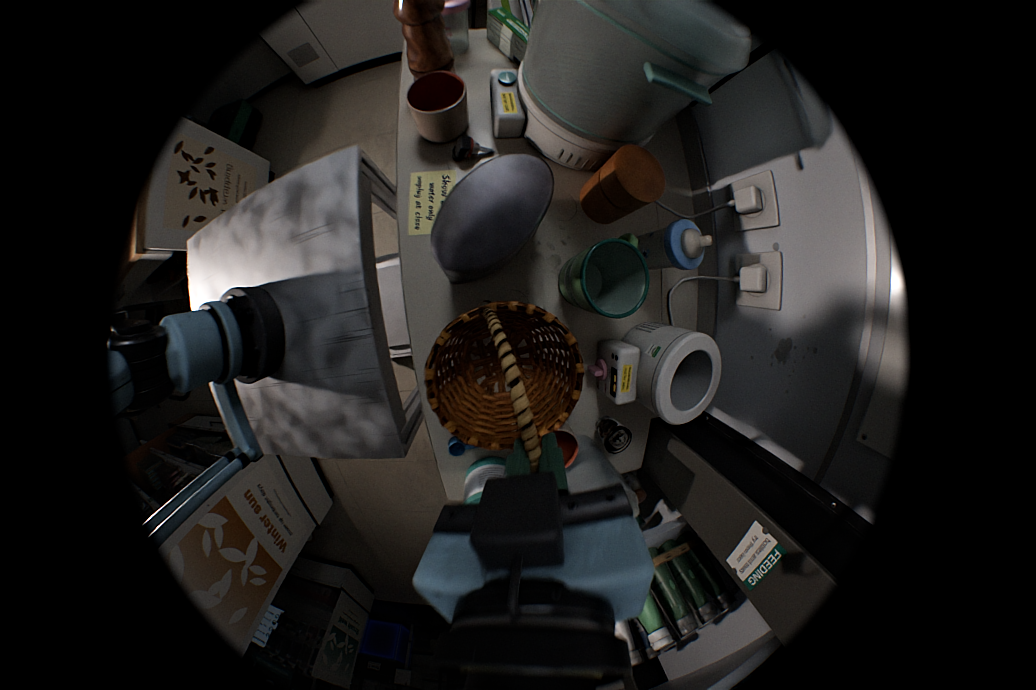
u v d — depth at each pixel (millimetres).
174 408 1085
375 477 1420
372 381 319
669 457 366
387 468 1407
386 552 1644
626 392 311
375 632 1854
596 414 404
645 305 365
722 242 293
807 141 88
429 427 381
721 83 154
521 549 64
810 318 161
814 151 86
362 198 273
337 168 238
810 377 165
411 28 120
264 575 562
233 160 519
